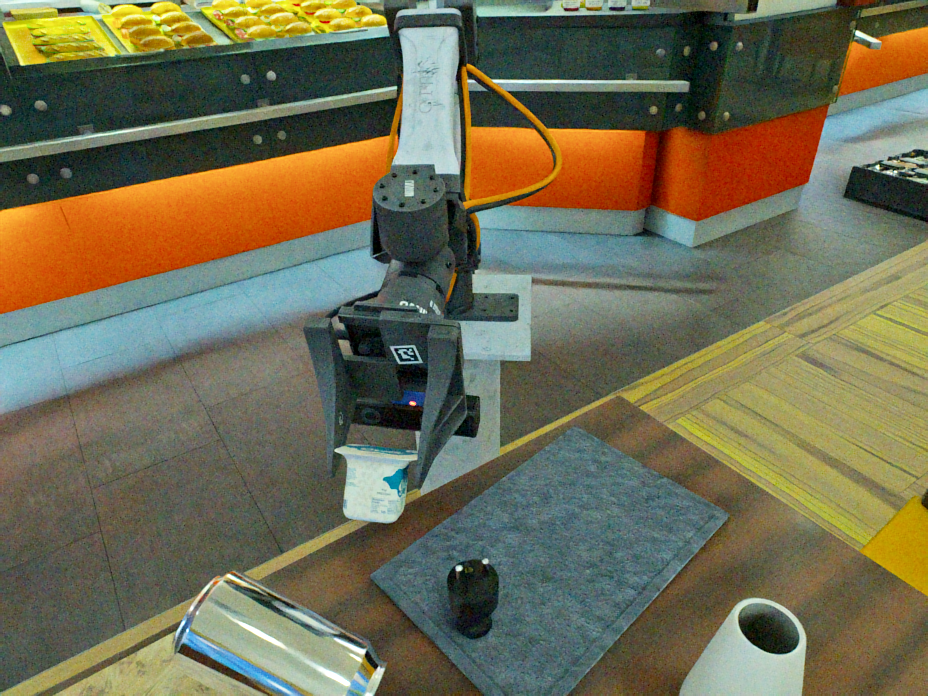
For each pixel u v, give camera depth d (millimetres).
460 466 1053
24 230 2149
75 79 1947
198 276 2557
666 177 2771
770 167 2837
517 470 619
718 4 2269
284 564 1452
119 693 451
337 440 502
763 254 2714
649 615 491
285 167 2539
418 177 515
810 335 2178
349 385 530
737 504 581
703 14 2368
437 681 453
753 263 2647
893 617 484
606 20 2355
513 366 2079
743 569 523
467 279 928
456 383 505
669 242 2847
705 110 2501
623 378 2005
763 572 520
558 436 665
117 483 1687
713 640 369
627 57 2413
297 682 388
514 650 466
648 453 640
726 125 2528
